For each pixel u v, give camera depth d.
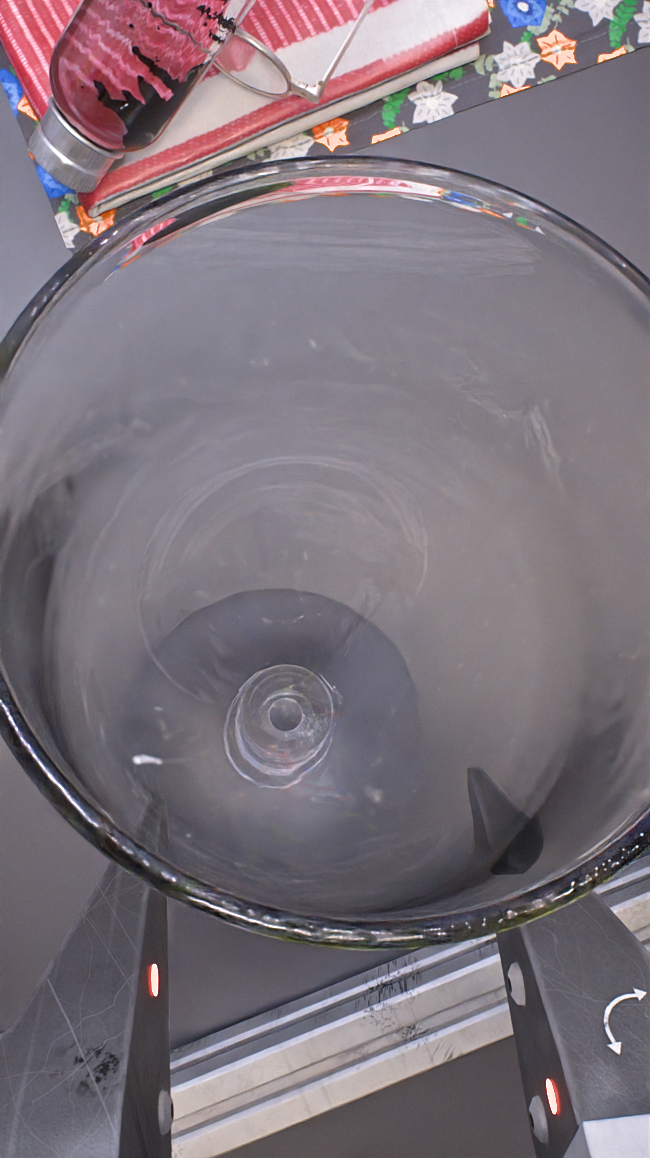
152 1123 0.129
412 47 0.325
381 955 0.355
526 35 0.343
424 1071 0.328
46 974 0.131
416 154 0.344
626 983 0.122
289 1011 0.345
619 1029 0.117
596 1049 0.115
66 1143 0.111
